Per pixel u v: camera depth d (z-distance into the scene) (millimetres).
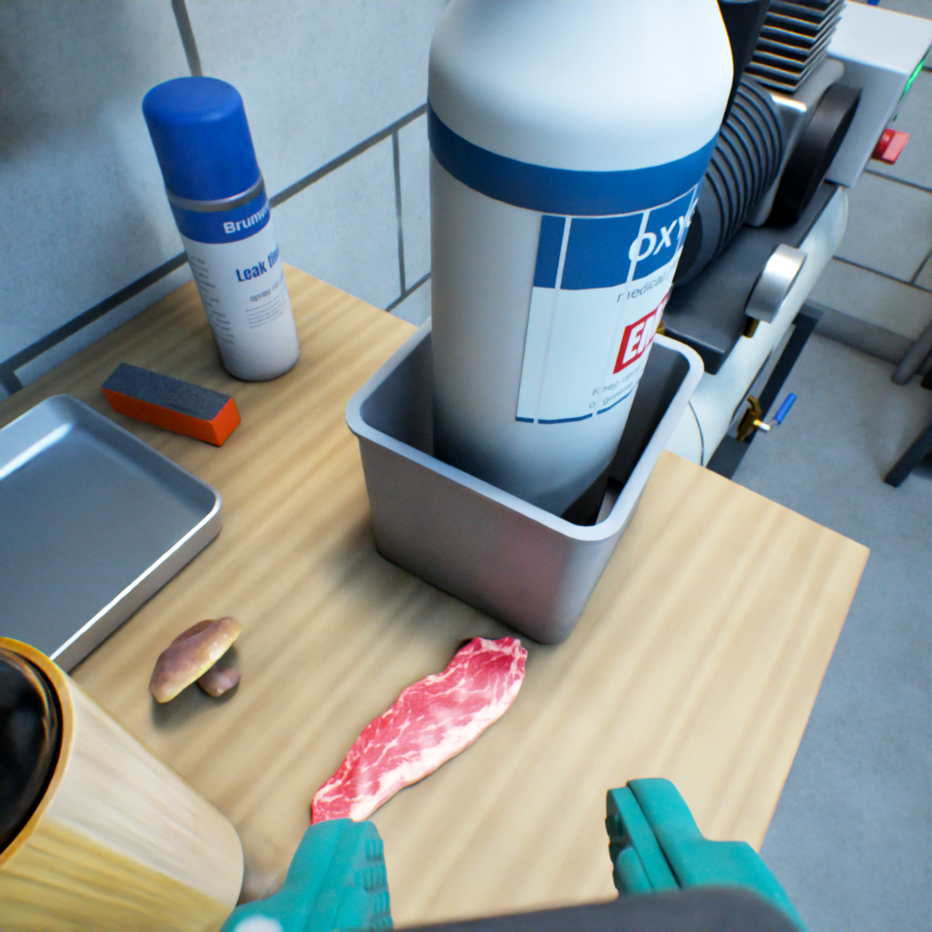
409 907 323
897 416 1734
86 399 511
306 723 373
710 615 419
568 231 226
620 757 367
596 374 282
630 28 192
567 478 336
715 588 431
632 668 397
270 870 330
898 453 1659
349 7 610
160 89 391
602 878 332
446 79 215
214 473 473
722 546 450
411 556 407
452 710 369
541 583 349
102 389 486
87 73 453
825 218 1031
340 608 415
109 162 494
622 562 440
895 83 812
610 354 276
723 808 353
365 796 342
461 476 316
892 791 1188
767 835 1139
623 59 194
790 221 865
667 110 202
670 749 370
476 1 205
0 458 458
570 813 350
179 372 531
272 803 348
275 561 433
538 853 338
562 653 402
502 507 310
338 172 697
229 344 498
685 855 86
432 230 270
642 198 221
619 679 393
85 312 533
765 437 1677
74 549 430
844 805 1171
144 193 528
